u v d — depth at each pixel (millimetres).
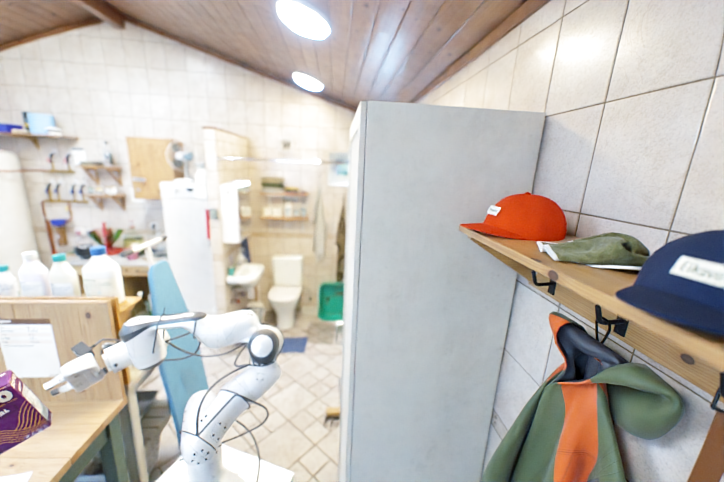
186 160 3177
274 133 3540
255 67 3316
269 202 3708
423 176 887
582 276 457
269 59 2785
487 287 992
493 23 1147
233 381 1019
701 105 512
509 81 1077
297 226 3829
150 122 3405
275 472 1193
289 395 2582
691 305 316
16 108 3271
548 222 687
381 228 915
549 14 883
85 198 3546
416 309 991
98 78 3264
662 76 574
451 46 1417
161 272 1623
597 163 708
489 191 914
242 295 3267
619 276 465
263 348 979
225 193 2718
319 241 3820
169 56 3265
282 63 2763
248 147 3553
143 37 3205
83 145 3409
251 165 3606
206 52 3269
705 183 504
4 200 3120
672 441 543
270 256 3896
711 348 283
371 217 904
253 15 1905
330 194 3764
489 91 1217
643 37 612
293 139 3572
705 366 483
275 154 3597
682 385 532
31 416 878
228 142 2901
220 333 1020
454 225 931
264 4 1693
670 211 554
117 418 1388
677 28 550
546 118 883
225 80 3364
